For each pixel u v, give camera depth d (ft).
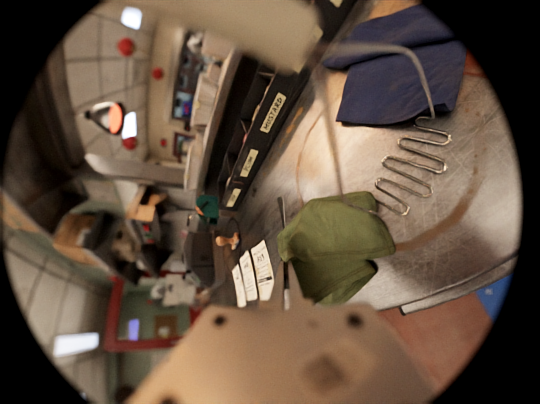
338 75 0.542
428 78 0.231
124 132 8.026
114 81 5.118
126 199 2.305
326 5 0.395
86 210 2.152
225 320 0.172
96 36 2.566
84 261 2.148
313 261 0.525
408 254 0.303
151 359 6.601
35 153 0.941
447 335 1.059
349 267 0.434
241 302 1.287
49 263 2.904
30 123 0.734
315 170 0.667
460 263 0.189
